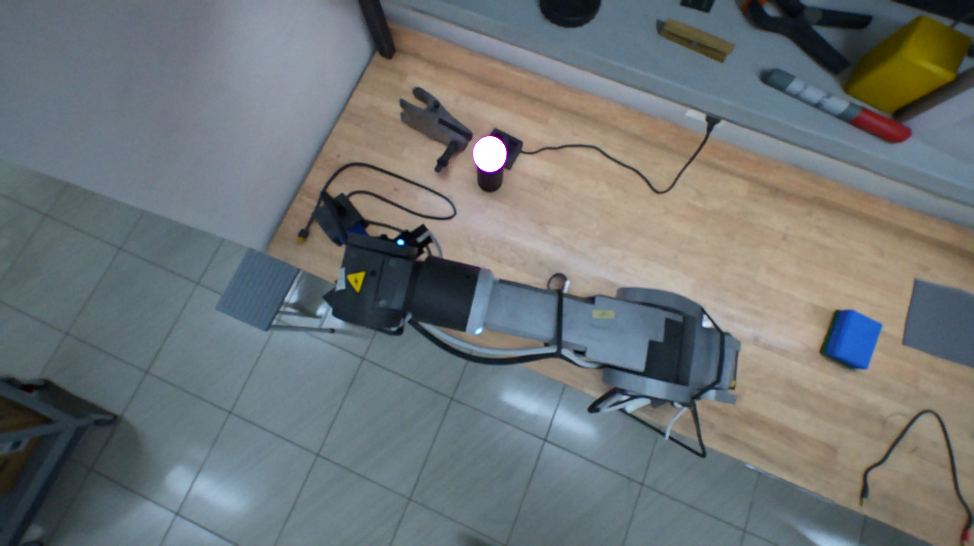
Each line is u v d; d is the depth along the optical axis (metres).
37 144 0.356
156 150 0.463
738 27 0.350
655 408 0.643
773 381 0.649
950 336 0.660
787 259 0.691
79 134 0.384
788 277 0.685
